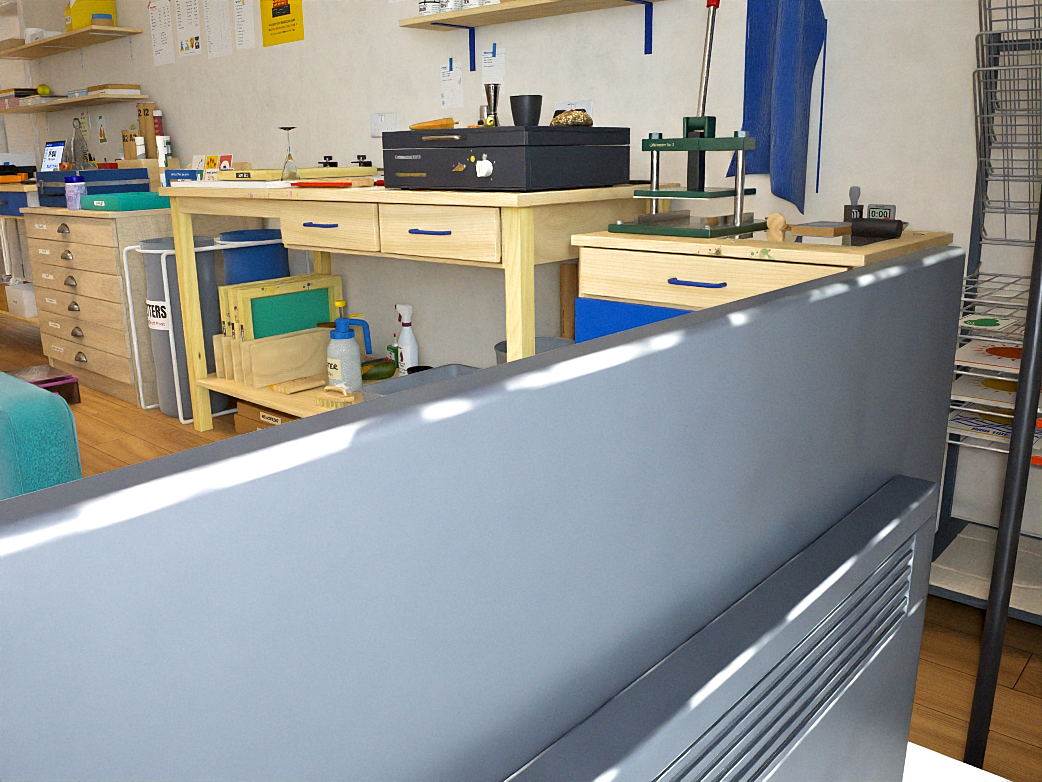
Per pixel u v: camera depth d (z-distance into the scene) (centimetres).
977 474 215.2
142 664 18.2
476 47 294.4
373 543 22.6
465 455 24.7
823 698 44.3
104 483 18.1
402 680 24.2
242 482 19.4
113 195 377.1
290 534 20.6
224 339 321.3
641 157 261.0
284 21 359.5
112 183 386.3
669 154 254.6
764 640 36.3
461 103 303.9
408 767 24.9
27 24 527.8
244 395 305.0
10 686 16.2
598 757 29.2
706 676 33.7
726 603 38.8
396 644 23.8
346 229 247.9
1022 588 179.8
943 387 59.2
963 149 202.6
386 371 320.1
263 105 380.6
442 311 331.2
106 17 430.7
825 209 227.5
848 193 222.7
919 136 208.5
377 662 23.3
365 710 23.3
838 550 44.0
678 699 32.3
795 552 43.9
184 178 377.1
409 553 23.6
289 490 20.4
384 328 355.8
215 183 288.7
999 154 197.7
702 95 210.7
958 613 192.8
